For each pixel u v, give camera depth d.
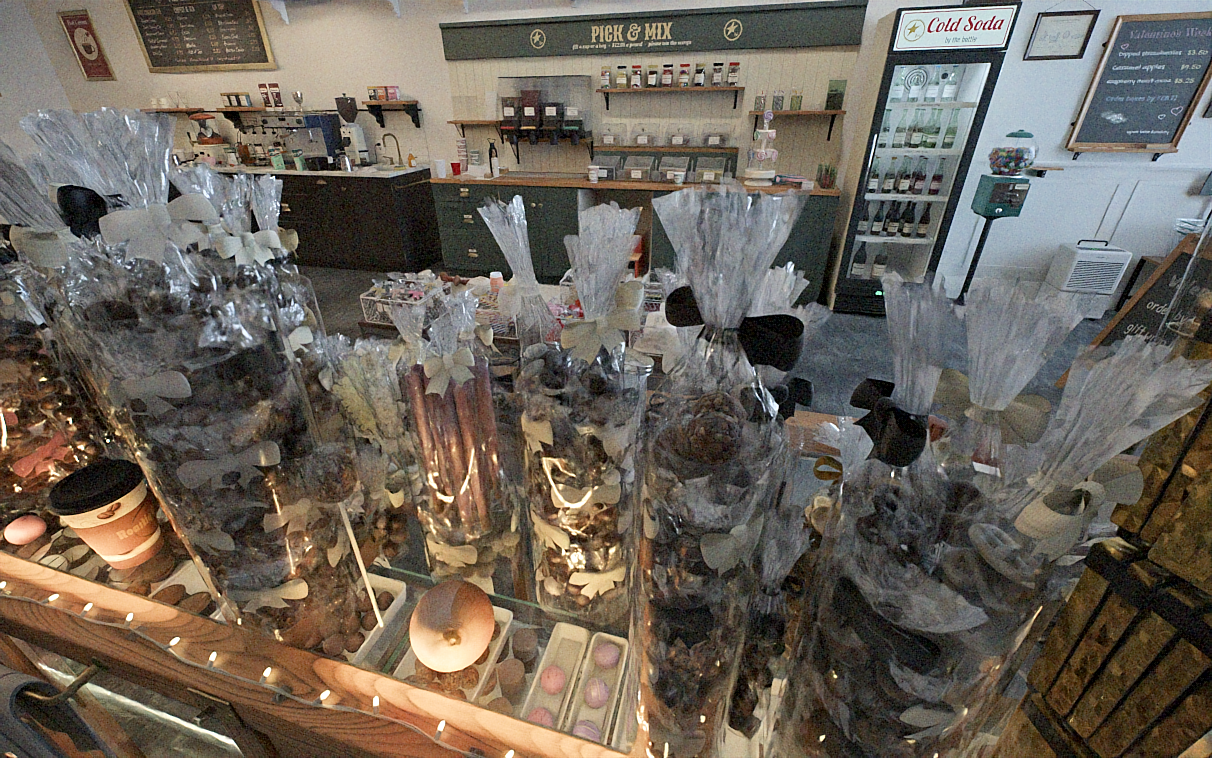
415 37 4.271
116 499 0.562
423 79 4.415
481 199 4.186
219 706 0.478
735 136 3.917
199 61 4.923
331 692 0.476
